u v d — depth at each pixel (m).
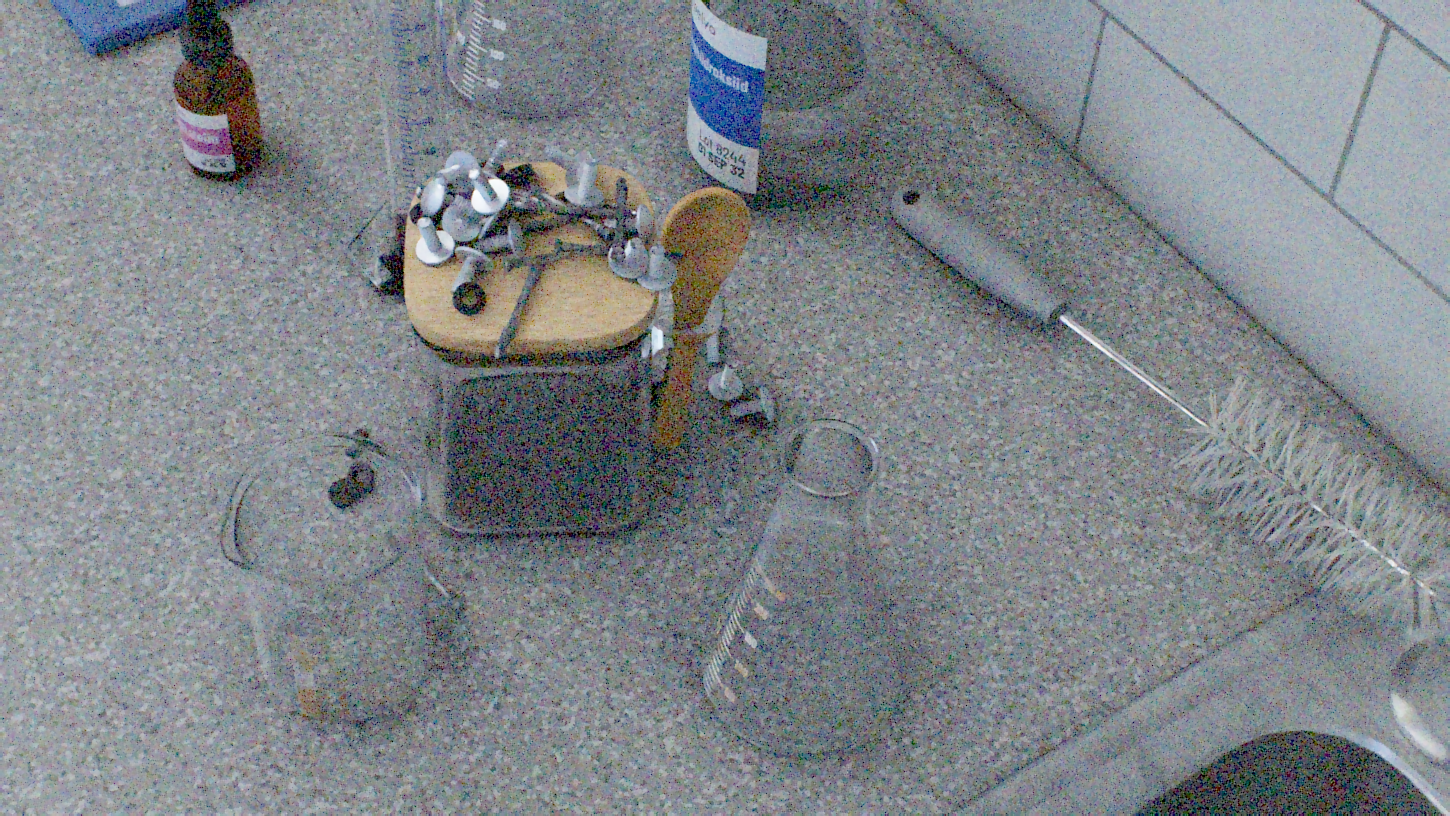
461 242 0.901
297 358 1.031
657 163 1.125
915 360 1.046
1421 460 1.018
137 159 1.111
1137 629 0.952
